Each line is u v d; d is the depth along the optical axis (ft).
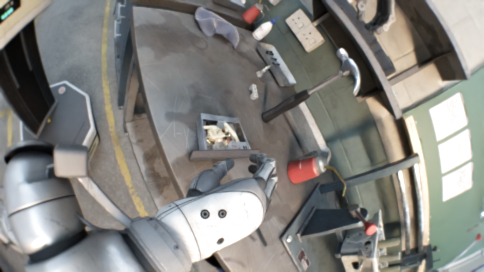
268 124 1.797
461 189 0.993
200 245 0.356
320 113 2.562
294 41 2.500
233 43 1.867
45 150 0.167
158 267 0.229
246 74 1.885
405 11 1.174
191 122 1.154
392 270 0.912
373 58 1.258
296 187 1.720
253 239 1.105
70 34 2.134
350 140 2.338
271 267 1.082
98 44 2.898
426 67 1.306
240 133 1.360
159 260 0.234
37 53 0.566
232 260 0.918
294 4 2.273
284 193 1.550
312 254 1.418
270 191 0.616
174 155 0.974
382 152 2.029
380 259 1.021
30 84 0.624
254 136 1.567
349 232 1.317
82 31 2.470
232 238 0.432
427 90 1.382
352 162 2.379
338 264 1.694
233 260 0.922
